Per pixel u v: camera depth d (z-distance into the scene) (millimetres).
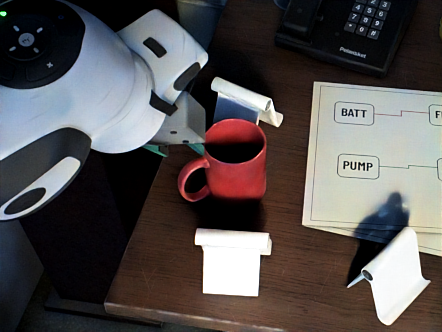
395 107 1269
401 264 1015
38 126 568
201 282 1020
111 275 1627
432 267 1089
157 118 698
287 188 1137
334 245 1087
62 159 589
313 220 1099
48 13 553
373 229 1109
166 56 695
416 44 1378
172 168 1129
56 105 561
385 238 1102
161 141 789
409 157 1205
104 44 578
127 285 1002
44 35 547
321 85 1274
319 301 1029
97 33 573
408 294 1050
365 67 1299
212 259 988
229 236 971
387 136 1226
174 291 1006
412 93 1295
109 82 590
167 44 700
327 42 1309
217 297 1010
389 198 1147
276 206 1114
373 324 1019
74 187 1358
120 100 617
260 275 1040
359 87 1285
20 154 570
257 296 1020
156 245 1045
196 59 702
